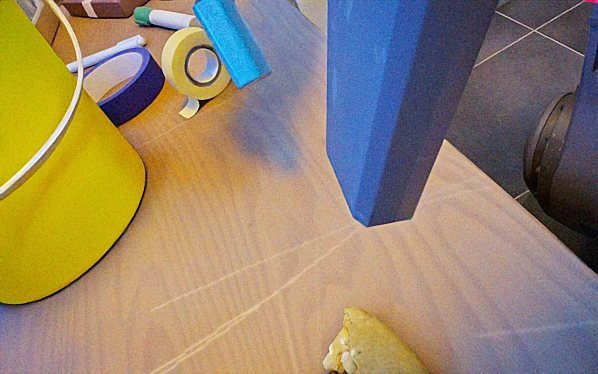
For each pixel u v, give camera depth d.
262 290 0.244
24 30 0.263
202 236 0.288
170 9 0.569
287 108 0.343
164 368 0.236
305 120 0.325
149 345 0.249
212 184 0.318
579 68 1.329
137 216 0.327
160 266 0.285
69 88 0.290
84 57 0.577
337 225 0.253
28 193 0.261
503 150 1.247
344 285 0.227
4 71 0.241
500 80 1.420
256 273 0.253
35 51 0.267
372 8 0.052
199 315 0.250
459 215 0.228
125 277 0.291
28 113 0.254
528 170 0.481
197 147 0.354
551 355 0.173
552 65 1.378
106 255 0.312
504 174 1.197
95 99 0.473
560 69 1.355
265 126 0.339
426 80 0.051
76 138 0.284
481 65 1.496
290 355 0.214
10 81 0.244
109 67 0.472
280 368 0.212
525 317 0.186
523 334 0.182
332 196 0.268
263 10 0.466
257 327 0.231
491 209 0.224
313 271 0.239
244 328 0.233
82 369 0.256
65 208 0.280
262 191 0.294
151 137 0.390
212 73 0.389
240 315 0.239
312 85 0.349
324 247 0.247
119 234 0.315
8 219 0.259
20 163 0.253
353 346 0.177
